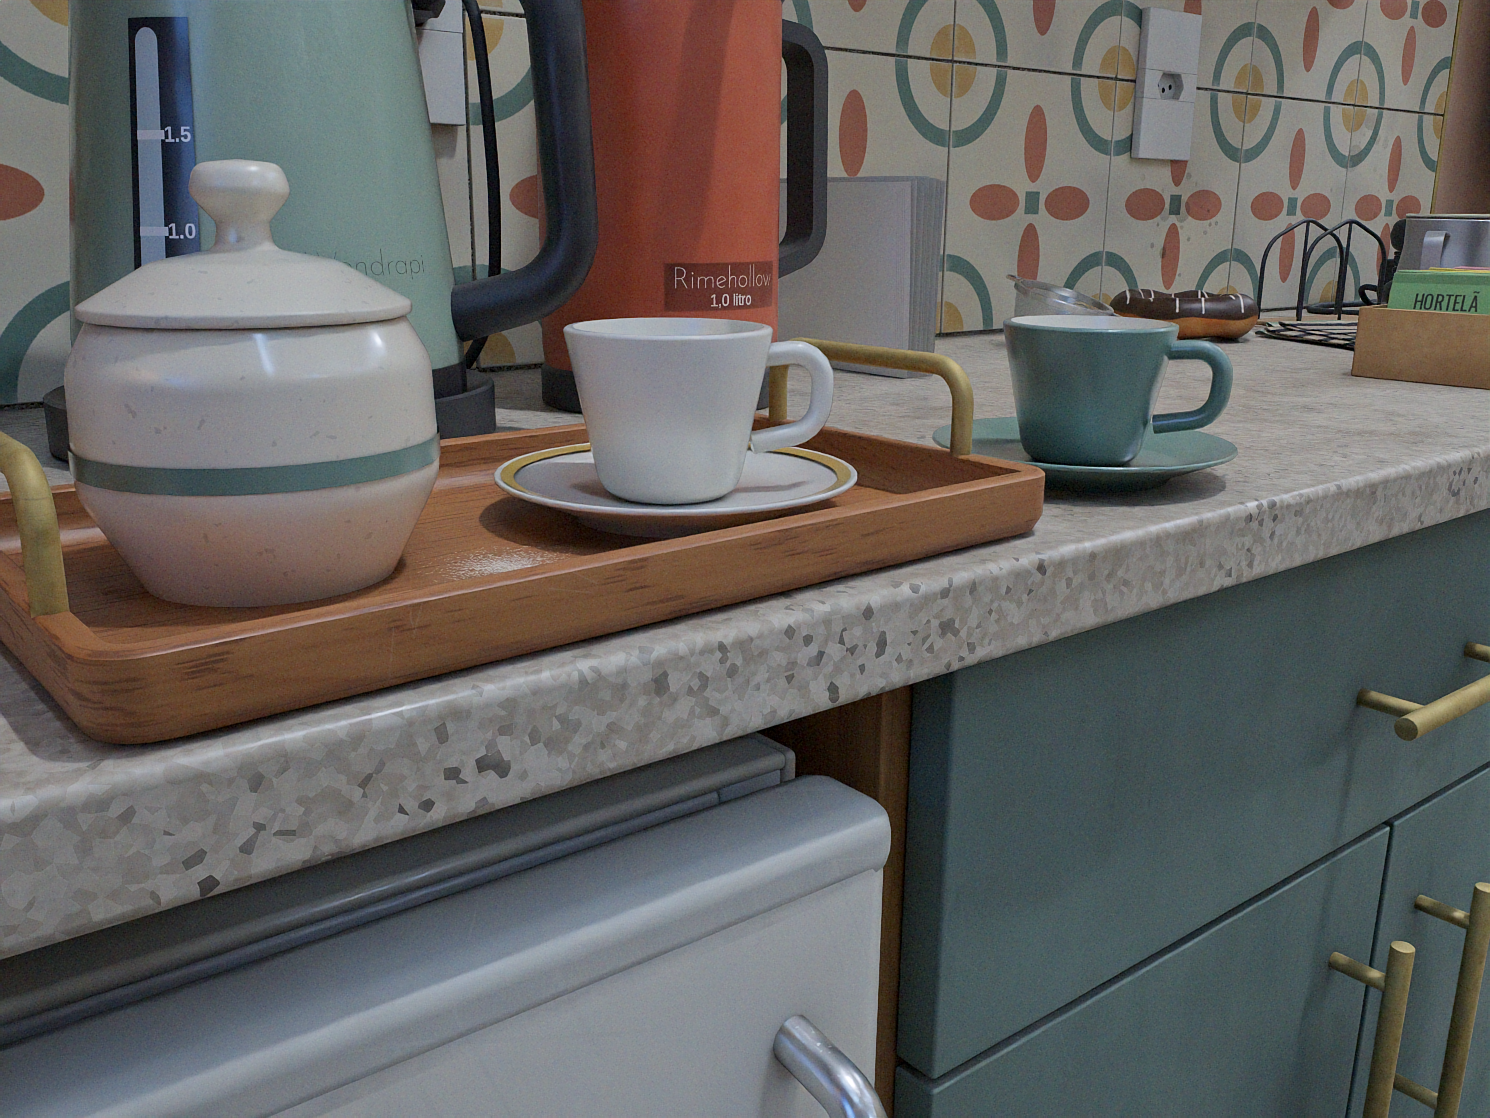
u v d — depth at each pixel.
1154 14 1.074
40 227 0.614
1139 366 0.458
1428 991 0.699
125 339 0.287
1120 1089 0.510
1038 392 0.470
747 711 0.320
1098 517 0.427
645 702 0.300
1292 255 1.299
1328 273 1.349
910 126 0.944
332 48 0.476
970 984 0.431
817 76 0.680
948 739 0.399
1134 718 0.459
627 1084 0.329
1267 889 0.562
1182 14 1.097
